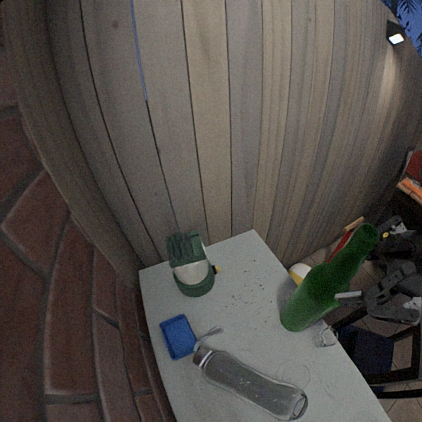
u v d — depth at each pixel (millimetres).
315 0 216
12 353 50
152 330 336
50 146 180
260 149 506
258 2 216
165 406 224
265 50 310
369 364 500
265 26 264
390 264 136
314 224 1016
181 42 248
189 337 324
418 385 388
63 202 204
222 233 684
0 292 64
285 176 625
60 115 211
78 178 269
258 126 452
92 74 228
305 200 790
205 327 342
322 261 1349
